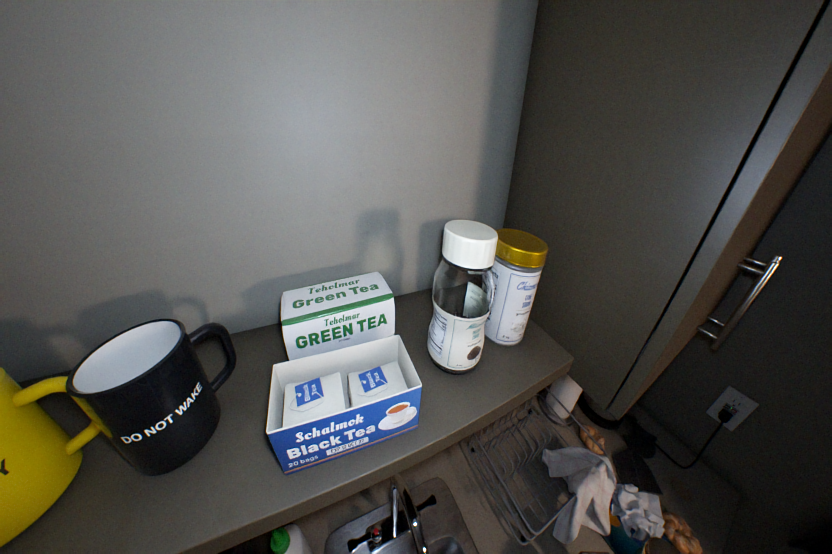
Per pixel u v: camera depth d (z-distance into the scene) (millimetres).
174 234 254
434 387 284
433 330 300
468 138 376
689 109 202
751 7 156
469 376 299
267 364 292
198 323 304
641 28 224
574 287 354
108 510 154
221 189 260
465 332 272
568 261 358
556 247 376
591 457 622
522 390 282
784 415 517
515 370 308
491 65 341
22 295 205
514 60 353
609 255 298
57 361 240
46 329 225
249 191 275
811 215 452
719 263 214
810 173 446
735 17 164
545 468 662
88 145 191
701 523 545
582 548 522
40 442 146
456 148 375
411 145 343
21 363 224
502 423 784
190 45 199
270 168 276
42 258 203
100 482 167
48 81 165
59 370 244
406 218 388
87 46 168
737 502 578
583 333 347
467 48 316
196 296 291
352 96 284
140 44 183
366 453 217
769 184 192
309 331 251
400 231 392
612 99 264
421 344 343
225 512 166
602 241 304
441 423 247
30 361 228
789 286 494
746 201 177
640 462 681
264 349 312
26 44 152
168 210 242
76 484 163
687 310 226
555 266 382
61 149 183
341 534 539
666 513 553
